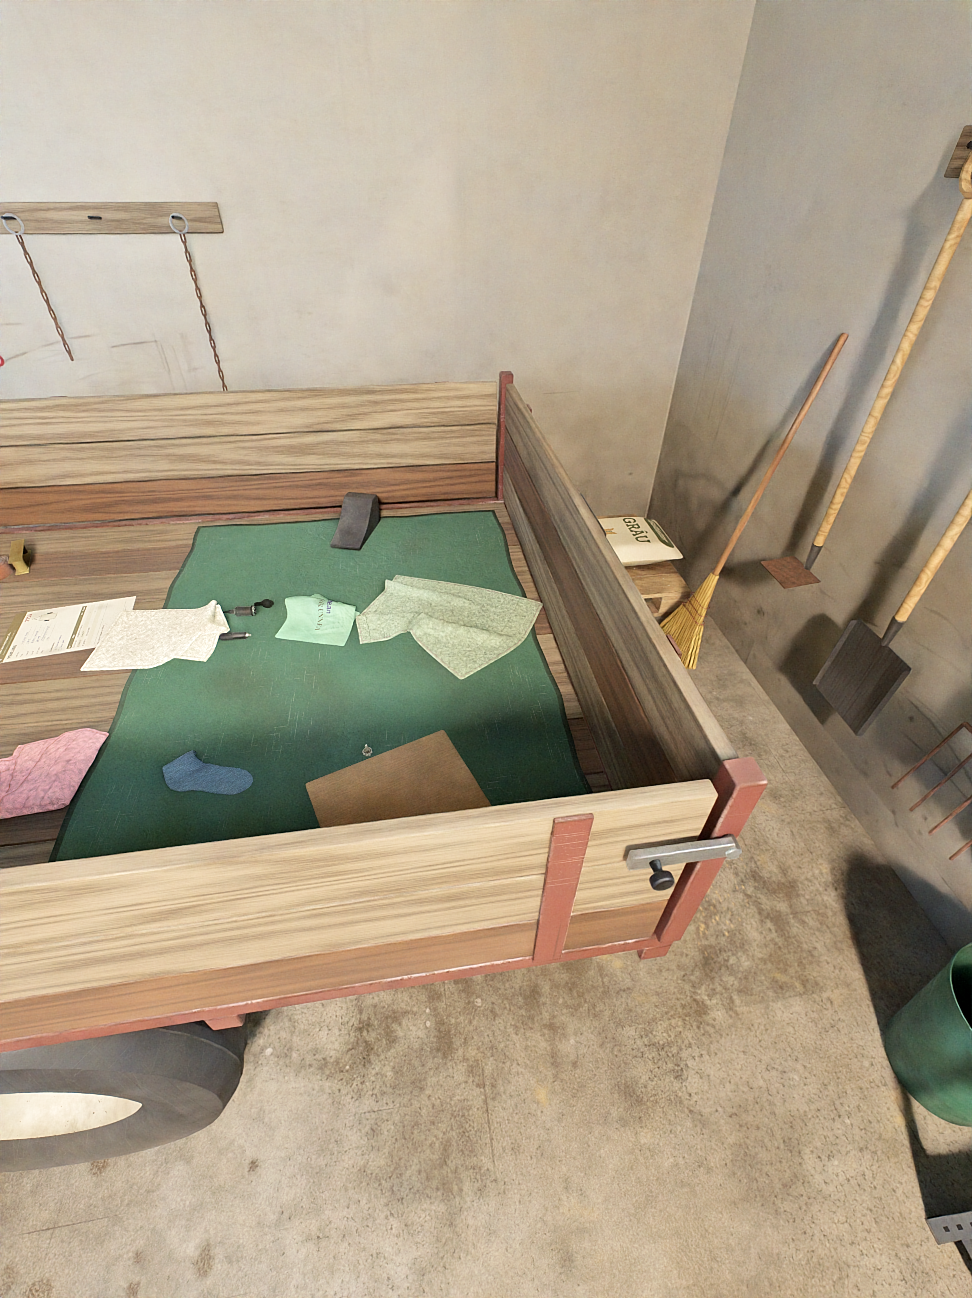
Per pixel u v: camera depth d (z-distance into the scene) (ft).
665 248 8.571
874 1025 5.045
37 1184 4.231
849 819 6.601
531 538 5.333
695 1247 4.015
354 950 2.534
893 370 5.246
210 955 2.358
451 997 5.183
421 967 2.771
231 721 4.139
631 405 10.059
